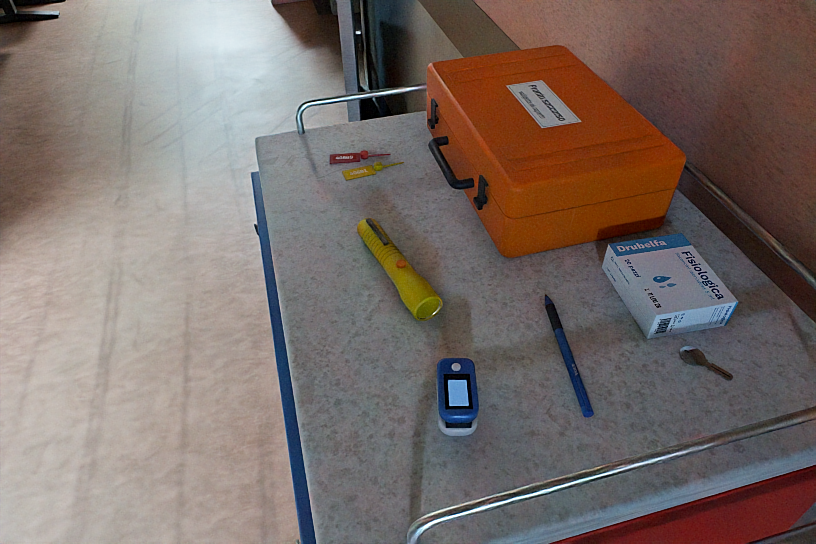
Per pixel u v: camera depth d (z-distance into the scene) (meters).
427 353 0.575
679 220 0.712
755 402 0.527
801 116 0.615
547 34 1.110
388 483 0.480
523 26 1.201
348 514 0.462
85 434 1.621
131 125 2.827
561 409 0.526
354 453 0.500
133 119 2.869
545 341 0.582
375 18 2.587
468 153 0.708
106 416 1.661
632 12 0.852
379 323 0.604
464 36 1.542
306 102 0.845
